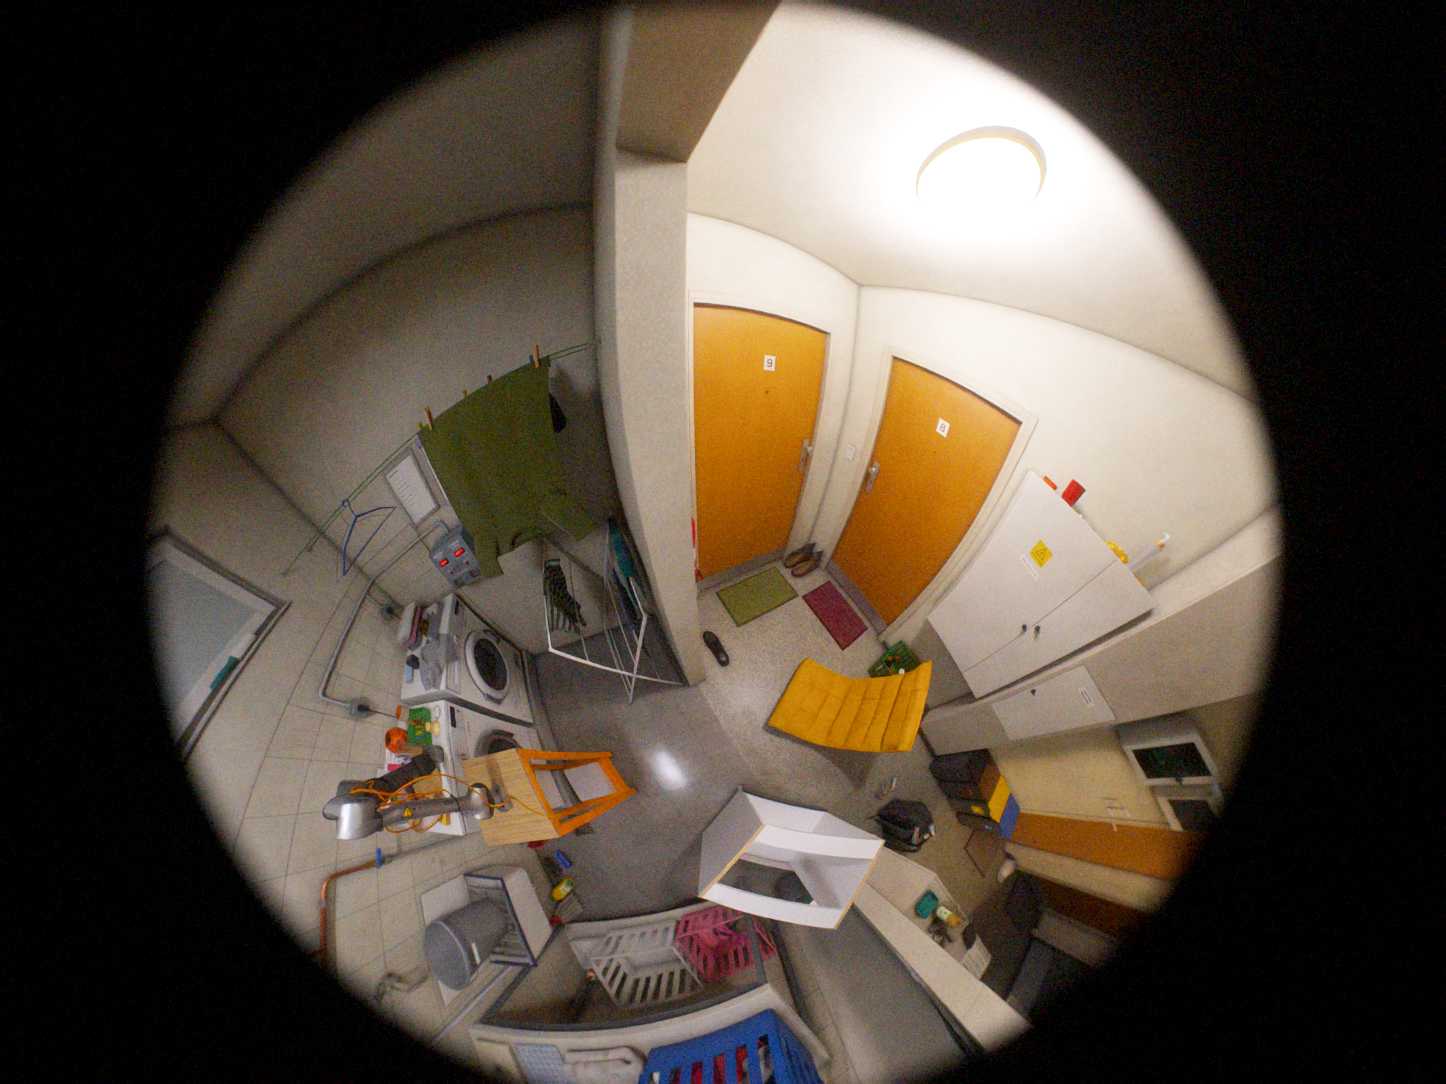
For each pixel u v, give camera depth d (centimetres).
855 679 134.9
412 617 46.9
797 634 178.2
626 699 142.3
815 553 211.7
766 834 36.6
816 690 132.6
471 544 69.3
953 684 89.6
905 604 139.3
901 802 56.5
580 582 132.6
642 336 21.9
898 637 147.4
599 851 48.4
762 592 203.0
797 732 117.0
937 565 106.1
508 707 85.7
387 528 30.2
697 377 85.8
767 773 107.0
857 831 35.4
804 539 221.8
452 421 25.9
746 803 67.0
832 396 117.1
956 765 49.5
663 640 174.9
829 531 196.5
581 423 75.9
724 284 48.4
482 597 95.6
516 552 95.8
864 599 181.5
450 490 37.2
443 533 59.6
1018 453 30.3
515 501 56.2
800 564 224.2
